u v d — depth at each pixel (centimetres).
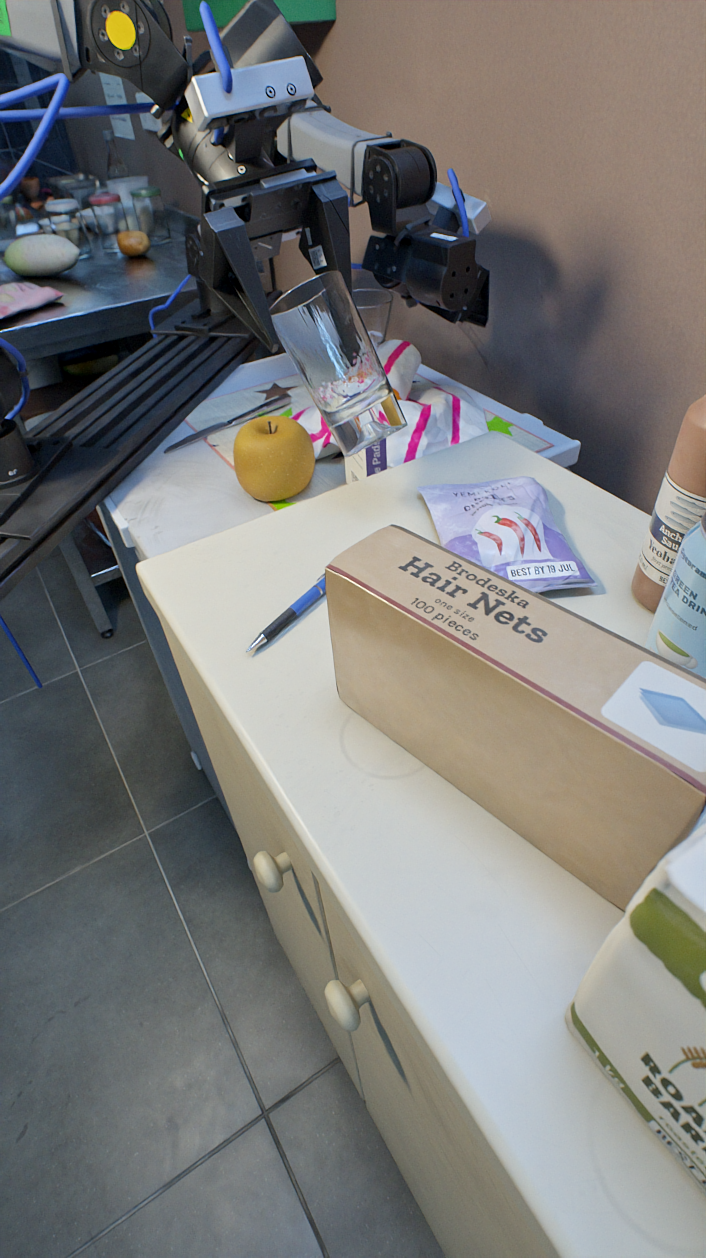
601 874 31.5
